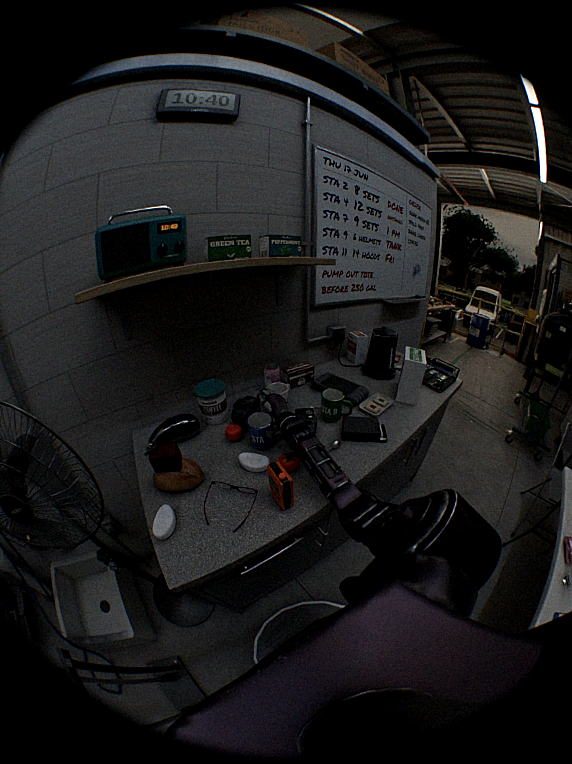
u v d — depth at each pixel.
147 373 0.702
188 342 0.760
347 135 0.681
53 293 0.380
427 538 0.133
